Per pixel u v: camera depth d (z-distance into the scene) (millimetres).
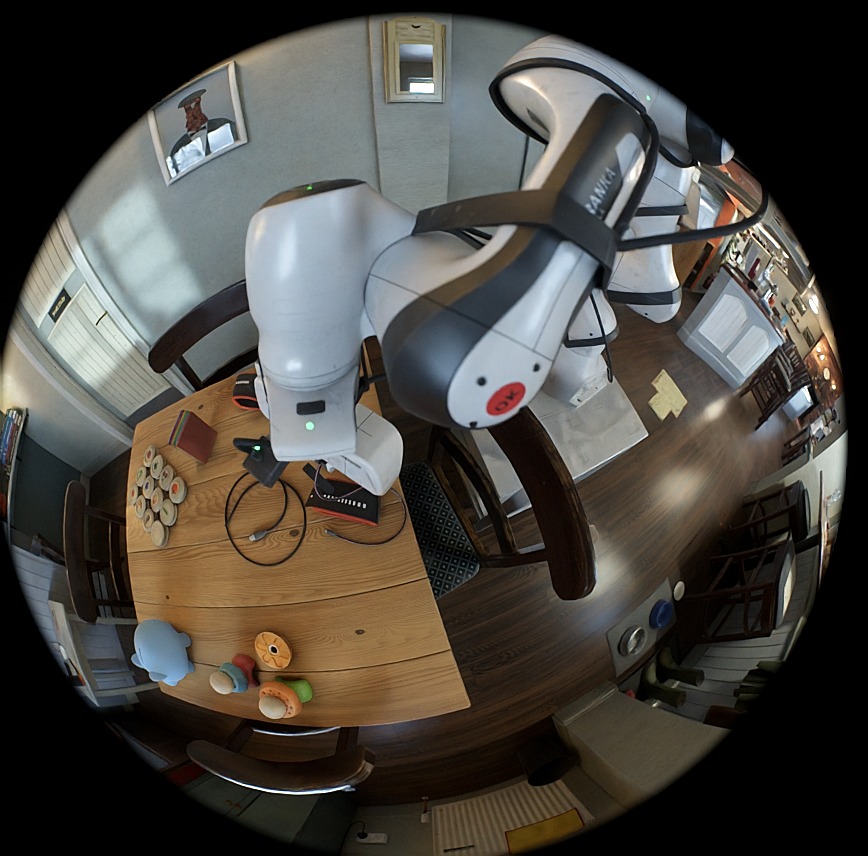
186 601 390
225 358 1334
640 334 1775
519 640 977
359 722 314
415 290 123
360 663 375
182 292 841
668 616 874
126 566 987
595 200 70
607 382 617
